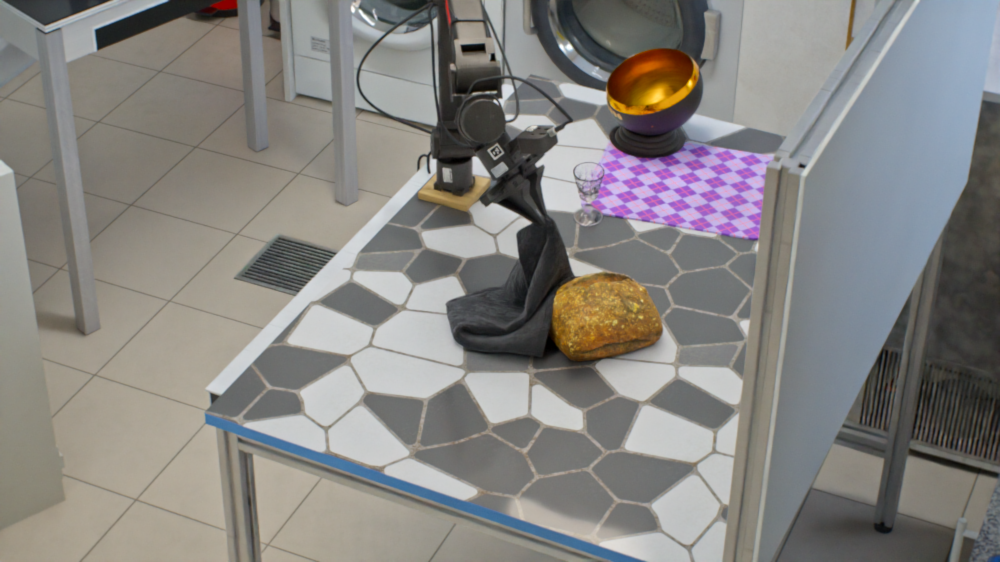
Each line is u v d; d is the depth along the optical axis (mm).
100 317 4208
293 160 4759
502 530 2561
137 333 4161
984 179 3433
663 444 2642
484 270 2988
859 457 3831
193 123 4907
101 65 5162
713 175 3217
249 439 2694
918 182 2739
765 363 2195
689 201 3149
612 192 3170
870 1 4116
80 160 4754
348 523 3663
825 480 3773
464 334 2826
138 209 4570
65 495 3721
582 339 2764
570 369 2781
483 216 3115
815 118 2146
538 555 3593
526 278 2829
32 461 3607
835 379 2530
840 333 2474
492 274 2979
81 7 3764
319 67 4924
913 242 2841
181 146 4812
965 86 2921
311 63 4929
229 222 4526
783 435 2300
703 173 3222
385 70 4835
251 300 4265
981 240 3503
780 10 4222
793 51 4263
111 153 4783
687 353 2814
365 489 2638
